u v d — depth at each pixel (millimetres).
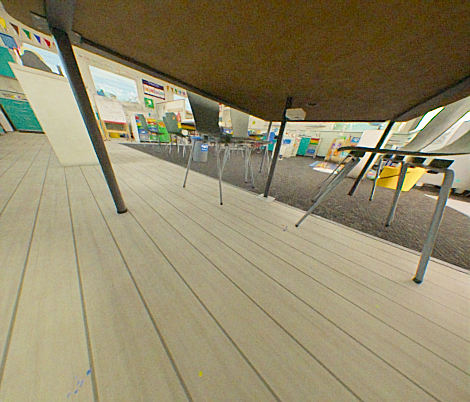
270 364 251
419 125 3362
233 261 454
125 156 1956
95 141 492
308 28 286
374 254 550
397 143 3808
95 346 251
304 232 645
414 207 1115
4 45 3324
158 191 925
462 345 304
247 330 292
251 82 578
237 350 263
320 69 431
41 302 303
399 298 390
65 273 366
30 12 316
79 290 332
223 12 269
